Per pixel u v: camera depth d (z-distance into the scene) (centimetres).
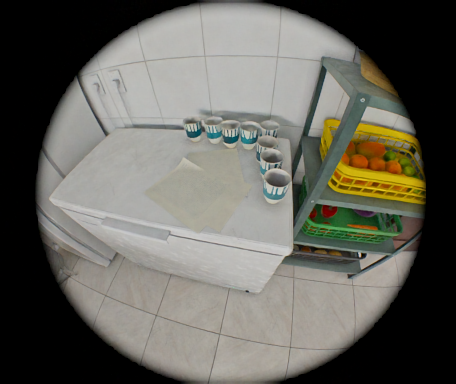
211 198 57.3
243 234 48.7
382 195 55.7
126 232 52.9
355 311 101.0
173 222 52.1
